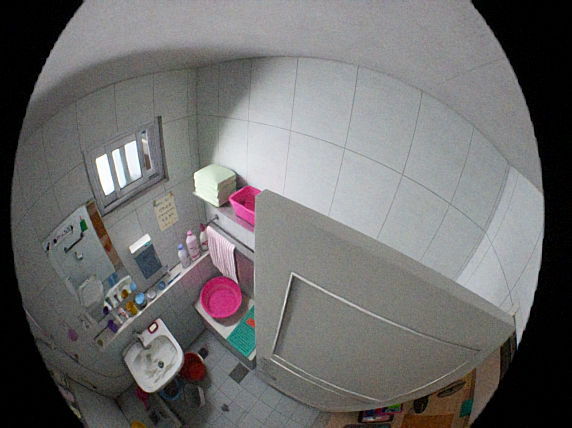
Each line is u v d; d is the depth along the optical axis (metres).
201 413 1.010
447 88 0.203
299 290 0.362
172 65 0.588
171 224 1.159
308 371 0.593
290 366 0.667
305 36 0.307
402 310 0.237
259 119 0.790
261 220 0.332
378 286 0.249
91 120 0.409
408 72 0.284
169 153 0.960
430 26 0.070
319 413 1.145
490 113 0.103
